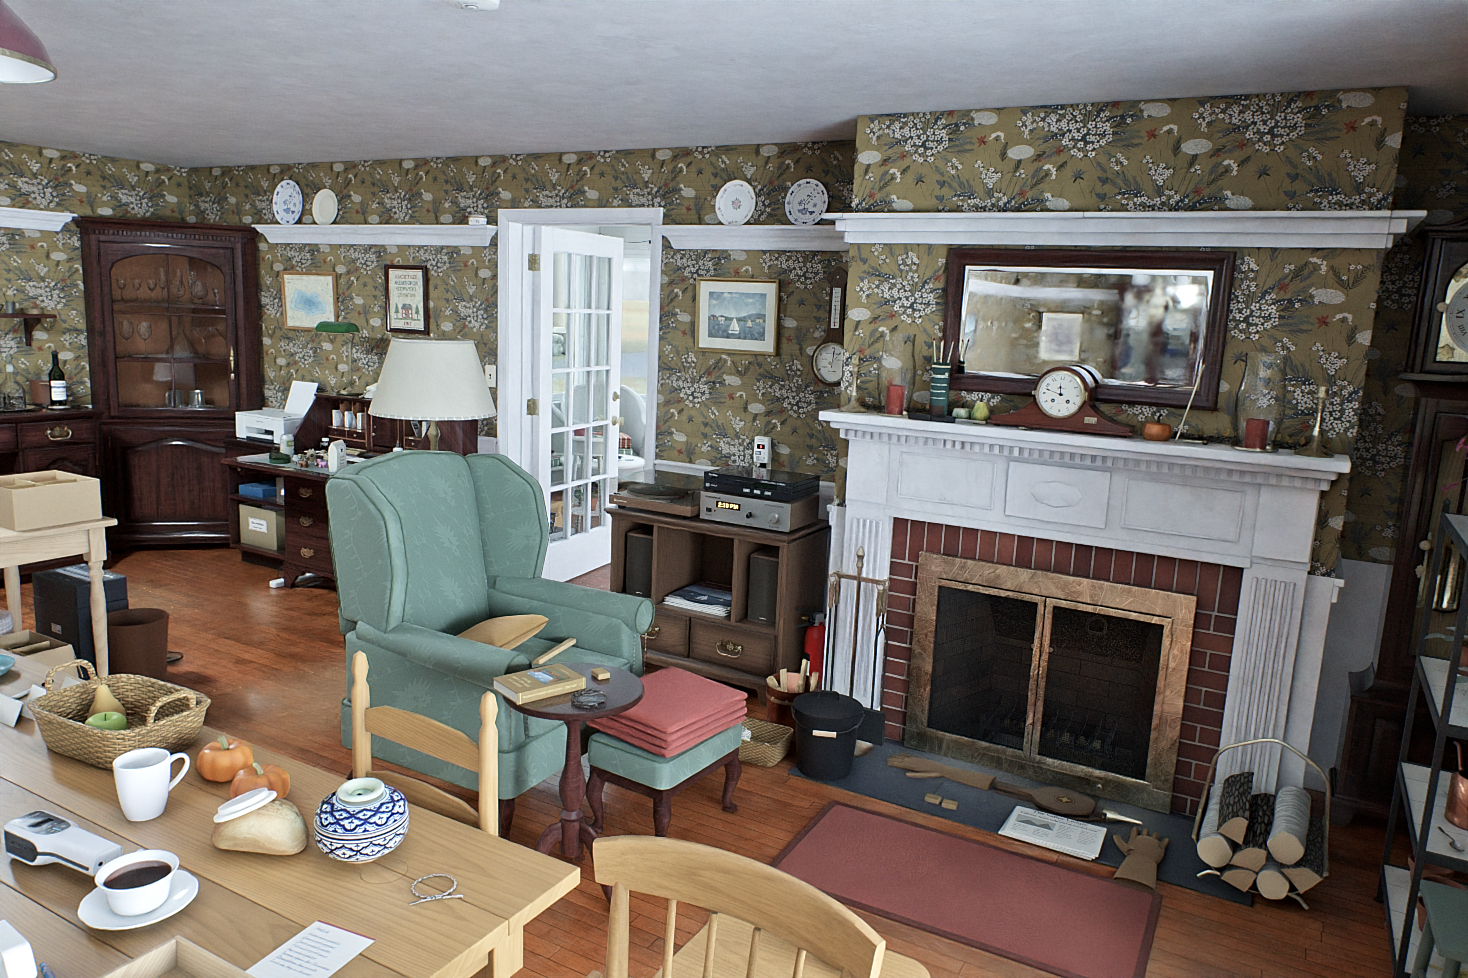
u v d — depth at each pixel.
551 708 2.585
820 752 3.578
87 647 4.194
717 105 3.659
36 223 5.693
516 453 5.487
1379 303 3.434
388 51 3.058
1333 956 2.730
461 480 3.632
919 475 3.737
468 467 3.689
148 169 6.221
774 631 4.215
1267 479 3.134
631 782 3.067
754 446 4.640
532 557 3.679
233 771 1.860
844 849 3.145
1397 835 3.405
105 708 2.023
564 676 2.726
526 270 5.360
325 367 6.040
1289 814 3.005
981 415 3.500
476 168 5.276
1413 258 3.372
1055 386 3.359
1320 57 2.660
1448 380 3.141
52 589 4.212
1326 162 3.035
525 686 2.644
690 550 4.704
